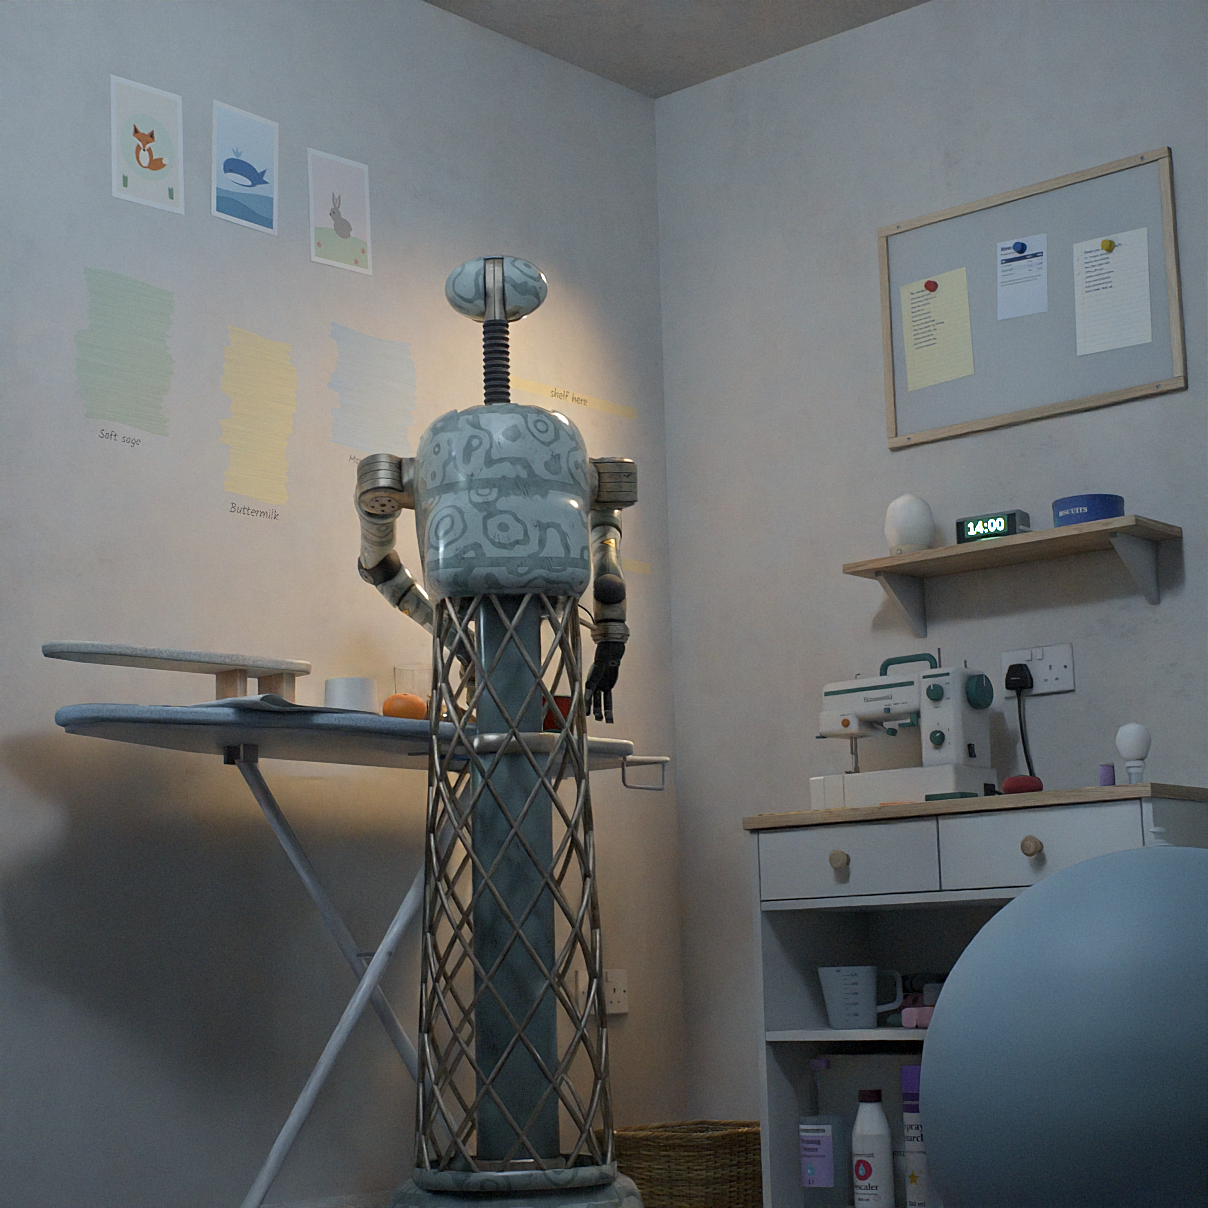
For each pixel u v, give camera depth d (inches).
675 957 178.86
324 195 160.51
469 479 134.14
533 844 133.02
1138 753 142.97
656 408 186.05
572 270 180.22
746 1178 161.82
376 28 166.83
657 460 185.26
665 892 178.96
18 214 140.50
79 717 127.36
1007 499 164.19
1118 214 160.26
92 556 141.39
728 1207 160.21
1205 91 157.18
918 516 163.70
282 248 156.90
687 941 179.27
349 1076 151.77
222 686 140.23
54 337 141.36
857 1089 157.35
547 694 132.90
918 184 172.39
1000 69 168.59
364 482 142.59
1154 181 158.65
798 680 174.83
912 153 173.07
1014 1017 100.82
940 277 169.67
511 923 130.27
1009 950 103.64
